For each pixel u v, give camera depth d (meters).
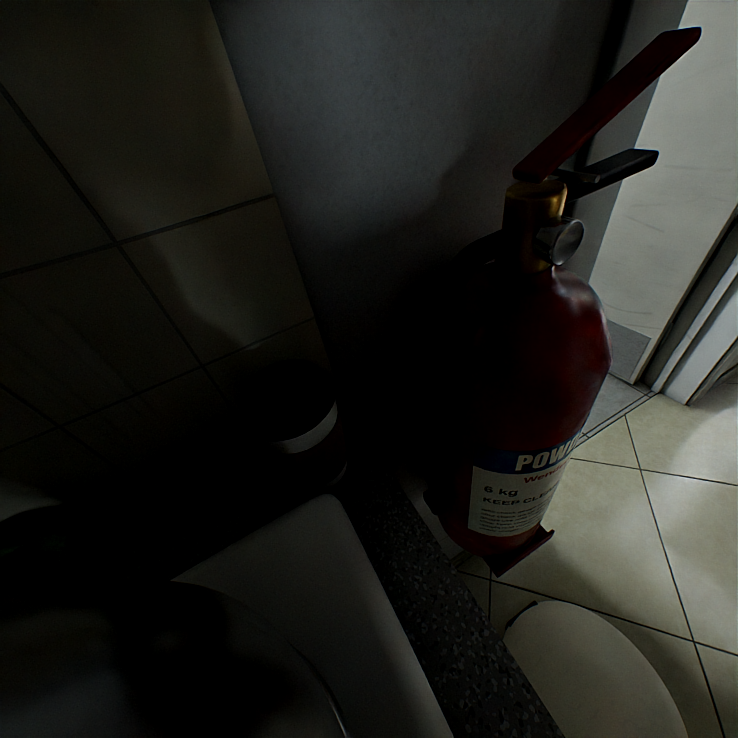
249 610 0.122
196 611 0.099
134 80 0.170
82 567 0.272
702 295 1.094
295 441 0.219
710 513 1.031
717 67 0.843
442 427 0.327
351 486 0.285
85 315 0.213
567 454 0.313
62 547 0.259
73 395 0.236
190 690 0.073
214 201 0.211
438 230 0.316
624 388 1.385
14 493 0.255
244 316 0.262
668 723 0.519
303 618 0.166
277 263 0.252
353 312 0.322
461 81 0.252
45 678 0.061
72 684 0.062
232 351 0.274
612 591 0.930
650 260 1.124
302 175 0.235
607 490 1.113
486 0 0.232
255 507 0.284
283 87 0.204
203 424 0.300
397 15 0.213
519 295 0.241
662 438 1.213
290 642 0.160
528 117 0.295
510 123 0.290
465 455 0.321
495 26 0.243
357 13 0.203
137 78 0.170
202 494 0.301
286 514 0.208
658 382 1.322
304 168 0.233
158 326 0.236
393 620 0.164
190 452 0.310
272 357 0.295
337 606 0.167
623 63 0.296
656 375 1.329
